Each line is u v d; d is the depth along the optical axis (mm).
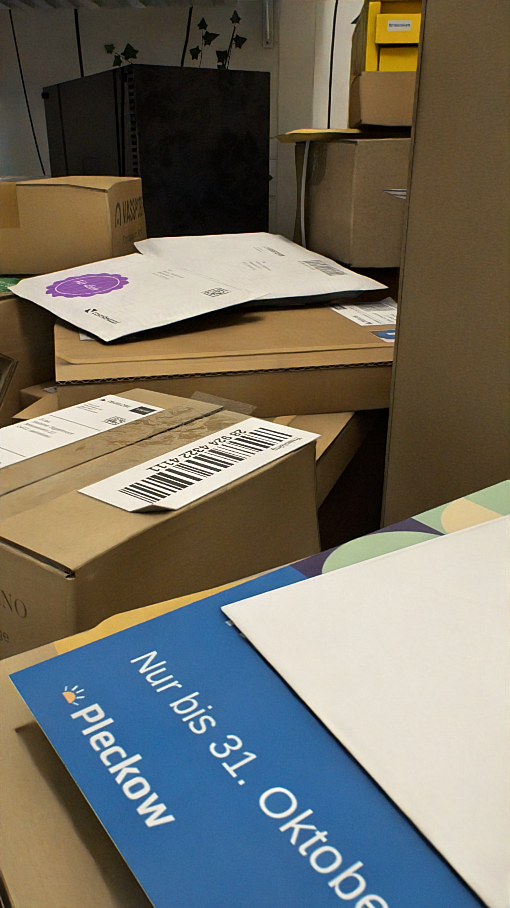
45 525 306
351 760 159
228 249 882
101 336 594
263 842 141
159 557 317
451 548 235
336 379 544
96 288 699
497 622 198
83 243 801
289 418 541
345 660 185
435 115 348
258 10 1818
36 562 287
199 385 521
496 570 222
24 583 295
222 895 131
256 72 1108
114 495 331
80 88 1229
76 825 165
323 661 184
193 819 145
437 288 368
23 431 407
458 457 379
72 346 587
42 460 370
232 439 397
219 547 348
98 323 618
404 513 423
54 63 1897
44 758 183
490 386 352
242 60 1861
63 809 169
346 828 143
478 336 353
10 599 305
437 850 137
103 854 158
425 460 400
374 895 131
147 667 188
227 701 176
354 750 159
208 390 523
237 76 1095
